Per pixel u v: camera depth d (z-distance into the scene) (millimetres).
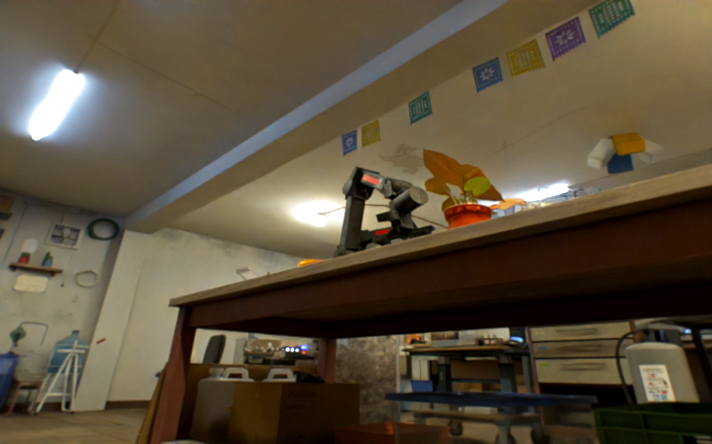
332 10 2363
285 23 2456
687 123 3336
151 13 2404
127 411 4591
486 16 2139
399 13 2374
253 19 2432
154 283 5593
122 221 5572
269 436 1348
